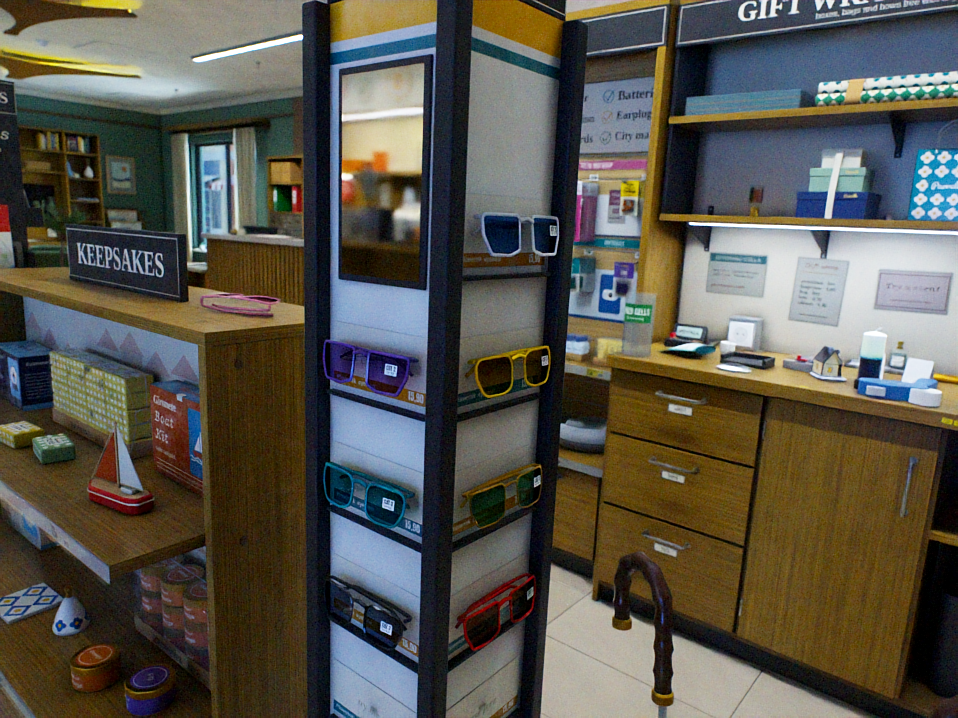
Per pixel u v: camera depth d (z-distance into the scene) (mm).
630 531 2279
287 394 1043
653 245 2412
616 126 2689
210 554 991
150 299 1237
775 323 2406
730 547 2064
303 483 1094
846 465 1829
